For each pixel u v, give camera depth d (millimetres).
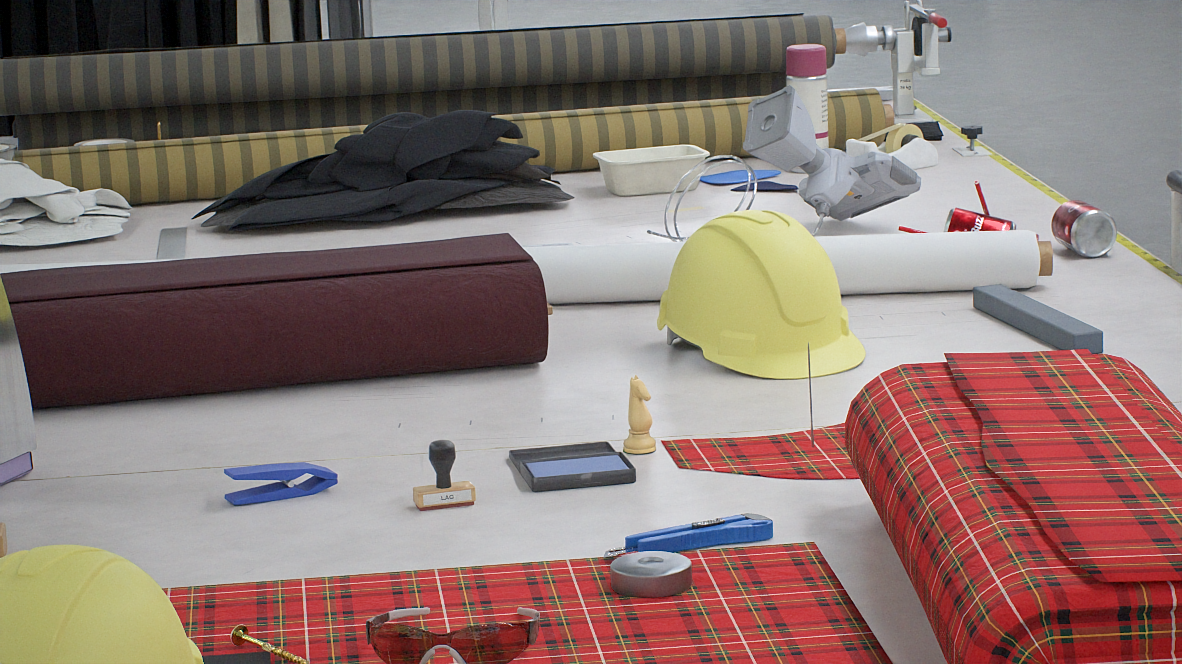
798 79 4832
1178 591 2260
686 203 4650
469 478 3155
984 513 2472
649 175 4717
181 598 2785
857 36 5319
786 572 2788
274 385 3555
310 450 3293
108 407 3521
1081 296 3892
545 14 14718
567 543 2912
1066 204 4173
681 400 3443
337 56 5209
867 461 2833
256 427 3401
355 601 2755
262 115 5331
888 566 2798
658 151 4808
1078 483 2519
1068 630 2262
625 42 5258
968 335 3702
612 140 4937
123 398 3519
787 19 5308
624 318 3874
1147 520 2410
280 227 4592
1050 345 3633
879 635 2606
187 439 3361
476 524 2988
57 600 2277
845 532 2910
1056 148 10339
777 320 3541
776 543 2884
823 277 3559
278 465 3117
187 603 2769
